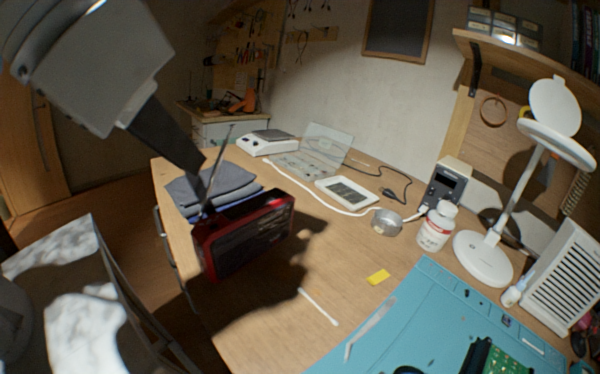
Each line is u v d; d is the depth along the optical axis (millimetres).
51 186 986
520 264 318
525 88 318
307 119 1036
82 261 190
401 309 227
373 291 254
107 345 120
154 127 118
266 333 187
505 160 407
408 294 248
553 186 299
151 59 72
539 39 164
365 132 811
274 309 214
